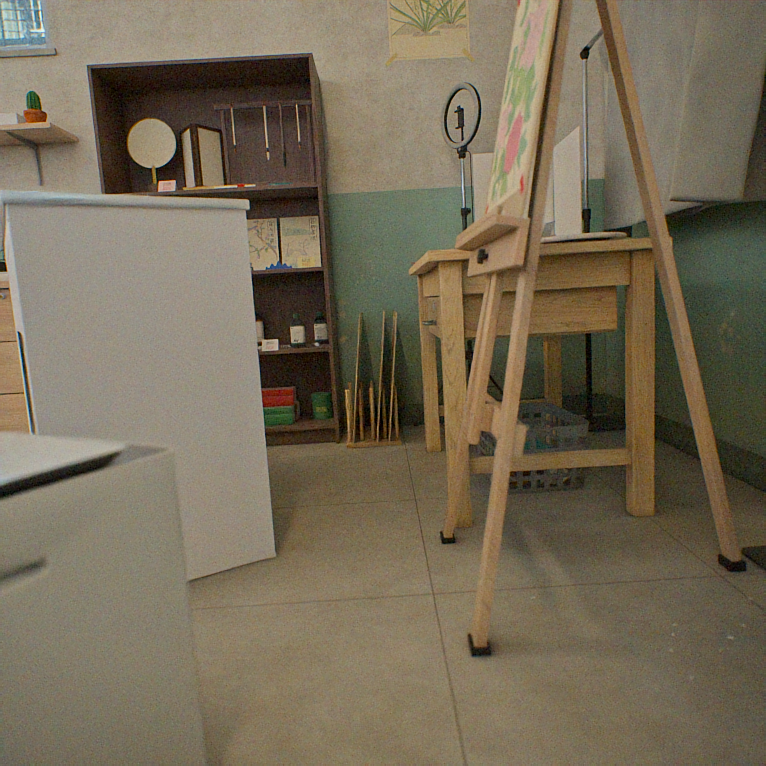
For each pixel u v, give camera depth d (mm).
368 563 1425
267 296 2840
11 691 564
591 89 2754
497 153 1316
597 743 822
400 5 2692
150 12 2678
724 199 1498
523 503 1767
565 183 2189
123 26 2683
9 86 2708
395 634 1118
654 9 1825
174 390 1332
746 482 1825
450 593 1259
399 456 2371
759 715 857
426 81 2737
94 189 2773
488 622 1035
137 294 1275
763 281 1699
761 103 1522
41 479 591
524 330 1030
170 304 1312
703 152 1521
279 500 1922
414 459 2314
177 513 727
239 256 1384
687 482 1868
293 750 842
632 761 788
